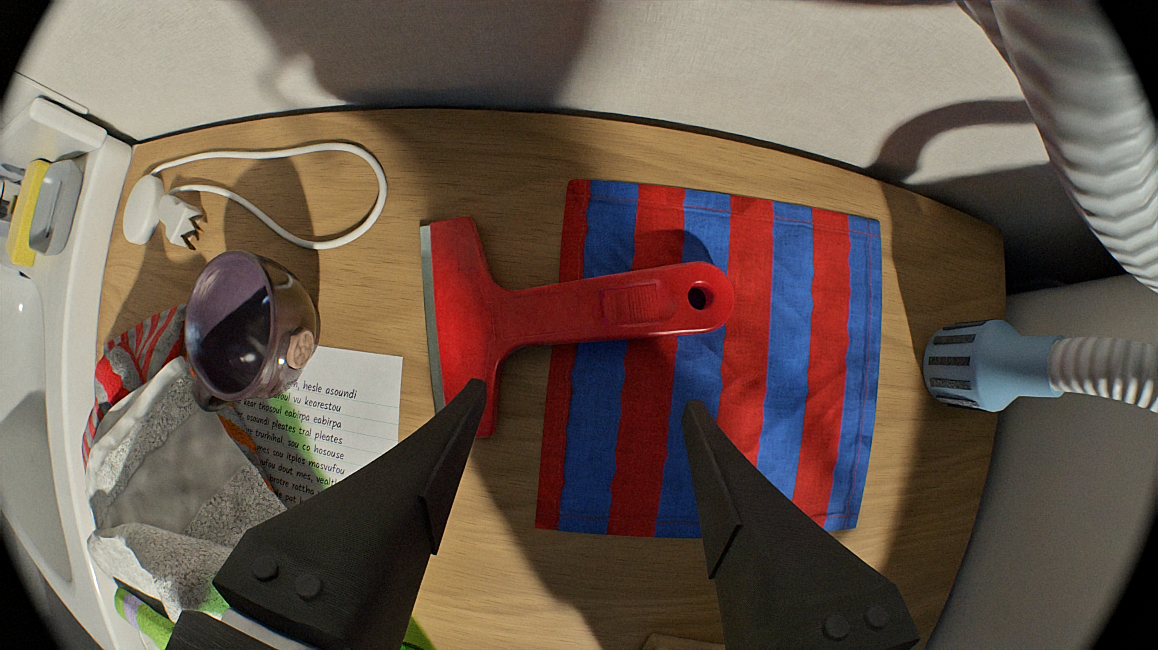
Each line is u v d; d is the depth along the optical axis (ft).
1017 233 0.629
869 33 0.338
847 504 0.580
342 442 0.618
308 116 0.664
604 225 0.625
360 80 0.604
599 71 0.553
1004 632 0.362
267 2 0.368
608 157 0.636
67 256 0.546
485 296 0.582
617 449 0.602
